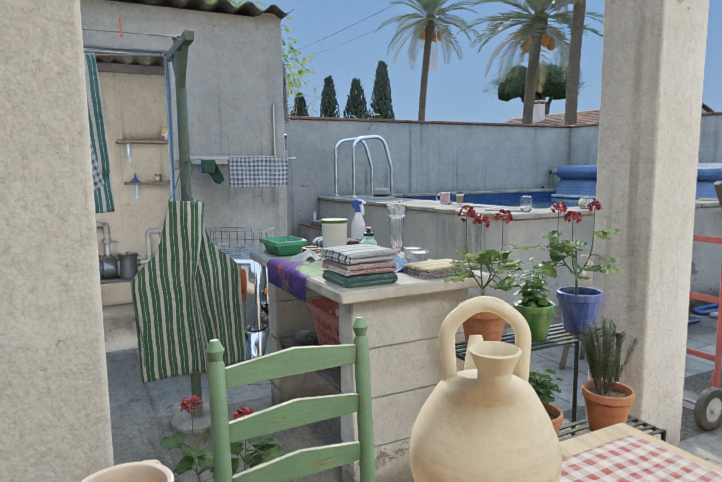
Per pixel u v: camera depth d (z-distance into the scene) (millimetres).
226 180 3973
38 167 1093
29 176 1087
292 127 6231
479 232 3910
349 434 2032
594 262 2170
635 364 2037
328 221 2645
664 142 1928
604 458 868
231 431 1100
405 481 2127
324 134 6413
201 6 3759
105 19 3518
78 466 1186
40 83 1078
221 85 3885
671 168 1959
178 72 2459
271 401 2922
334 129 6462
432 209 4374
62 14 1083
